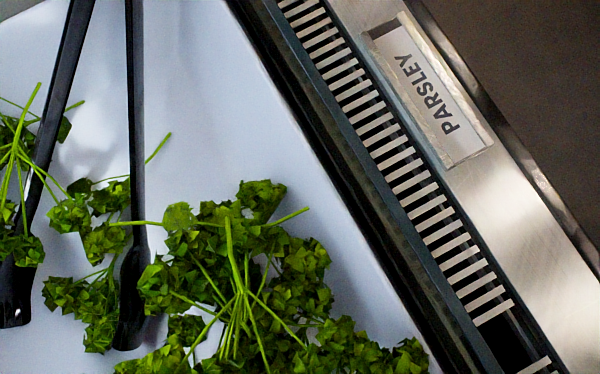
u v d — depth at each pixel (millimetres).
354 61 354
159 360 221
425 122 329
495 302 328
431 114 332
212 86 343
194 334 308
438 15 930
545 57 897
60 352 320
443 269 315
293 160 299
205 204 291
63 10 330
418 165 332
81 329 323
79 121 359
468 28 920
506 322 350
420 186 377
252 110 317
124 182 326
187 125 353
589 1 918
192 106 356
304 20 364
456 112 331
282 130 301
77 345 320
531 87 884
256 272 313
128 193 322
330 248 292
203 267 269
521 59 898
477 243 319
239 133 332
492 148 328
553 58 895
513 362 377
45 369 318
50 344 322
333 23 364
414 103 333
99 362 317
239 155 337
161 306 267
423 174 331
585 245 310
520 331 315
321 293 263
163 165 347
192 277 256
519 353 356
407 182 330
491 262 316
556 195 318
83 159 351
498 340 385
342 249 286
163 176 345
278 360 232
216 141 348
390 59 343
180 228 270
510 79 890
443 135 328
